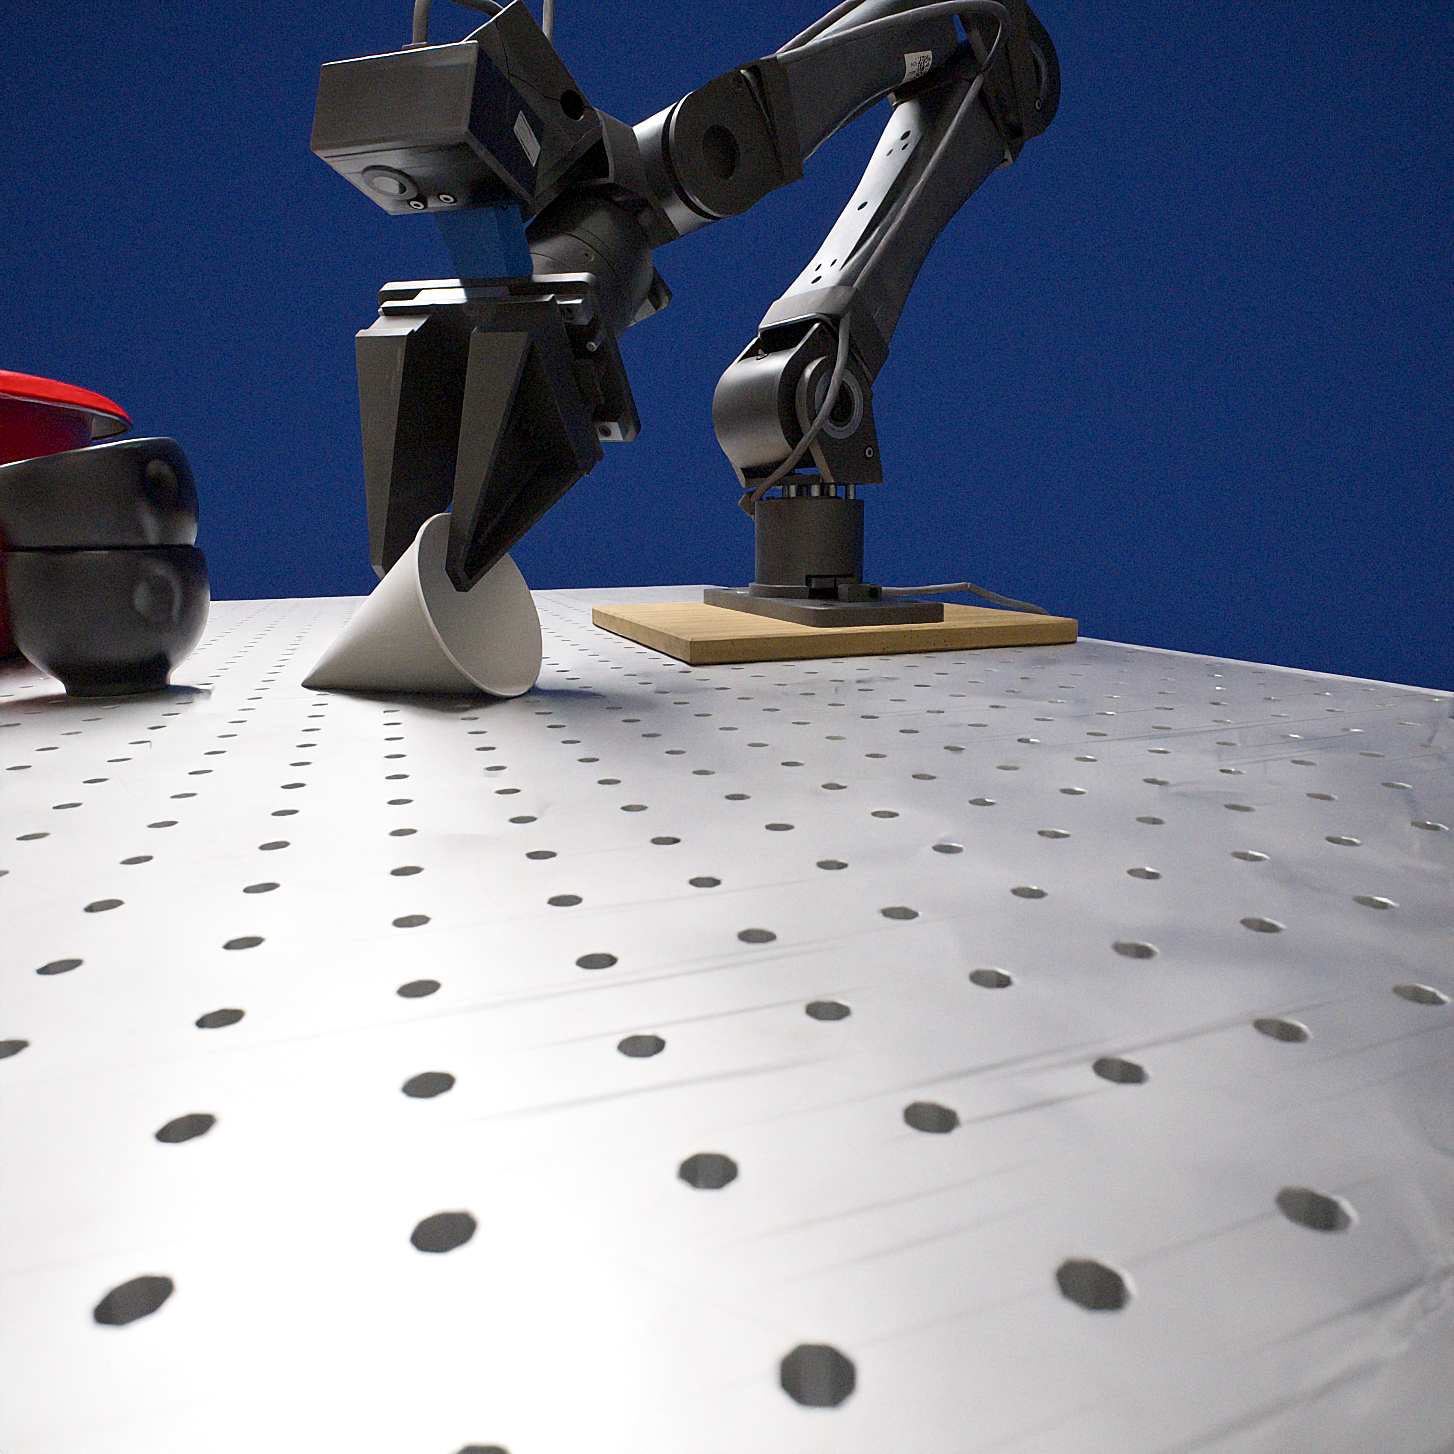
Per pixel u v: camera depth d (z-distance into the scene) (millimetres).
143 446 361
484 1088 109
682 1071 112
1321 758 258
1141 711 327
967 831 200
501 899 166
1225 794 224
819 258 564
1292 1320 75
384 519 371
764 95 472
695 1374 71
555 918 157
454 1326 76
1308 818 205
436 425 392
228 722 328
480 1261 83
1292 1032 121
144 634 369
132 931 153
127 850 193
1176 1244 83
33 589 350
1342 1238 83
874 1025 122
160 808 223
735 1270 81
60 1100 107
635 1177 93
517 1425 67
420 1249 88
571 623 670
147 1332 75
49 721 333
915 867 179
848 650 473
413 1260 83
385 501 371
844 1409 68
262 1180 93
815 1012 129
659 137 456
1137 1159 95
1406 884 166
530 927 154
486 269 383
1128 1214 87
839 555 547
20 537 350
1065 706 338
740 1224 87
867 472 540
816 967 138
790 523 543
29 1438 66
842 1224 87
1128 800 221
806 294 542
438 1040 119
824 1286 79
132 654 370
